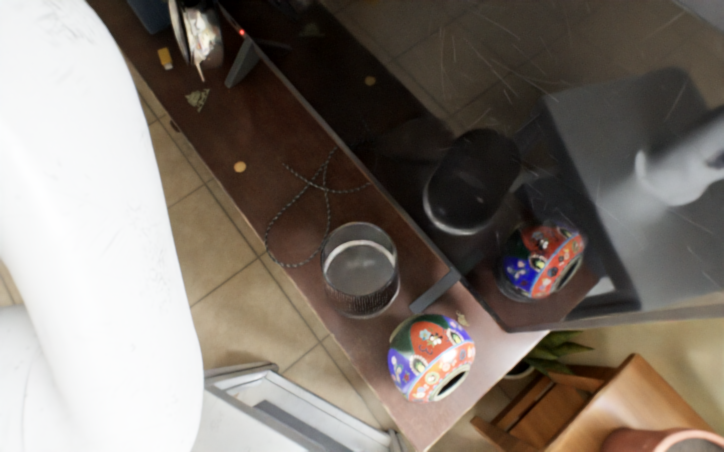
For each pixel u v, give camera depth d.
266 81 0.677
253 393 0.899
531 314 0.385
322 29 0.368
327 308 0.545
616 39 0.150
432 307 0.547
